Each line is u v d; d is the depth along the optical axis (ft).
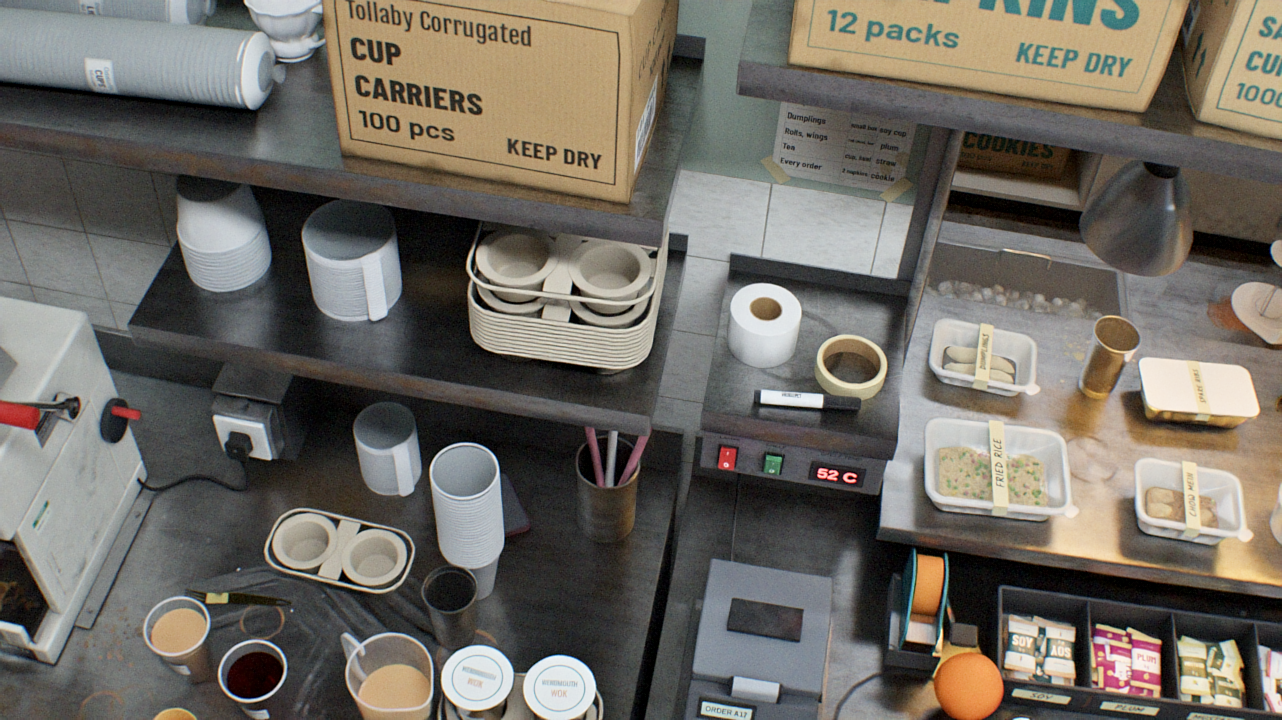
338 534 6.504
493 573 6.348
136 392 7.213
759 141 5.543
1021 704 6.239
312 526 6.568
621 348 5.237
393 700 5.821
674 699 6.180
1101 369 6.823
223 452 6.978
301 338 5.500
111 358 7.239
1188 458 6.759
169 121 4.806
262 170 4.723
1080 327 7.377
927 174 5.516
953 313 7.384
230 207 5.413
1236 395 6.846
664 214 4.623
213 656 6.132
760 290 5.687
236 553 6.547
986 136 12.822
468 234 6.005
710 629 5.789
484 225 5.313
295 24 4.918
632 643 6.376
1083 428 6.859
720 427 5.530
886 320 5.899
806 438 5.494
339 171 4.669
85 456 6.089
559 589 6.558
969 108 4.150
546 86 4.348
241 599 6.337
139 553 6.492
